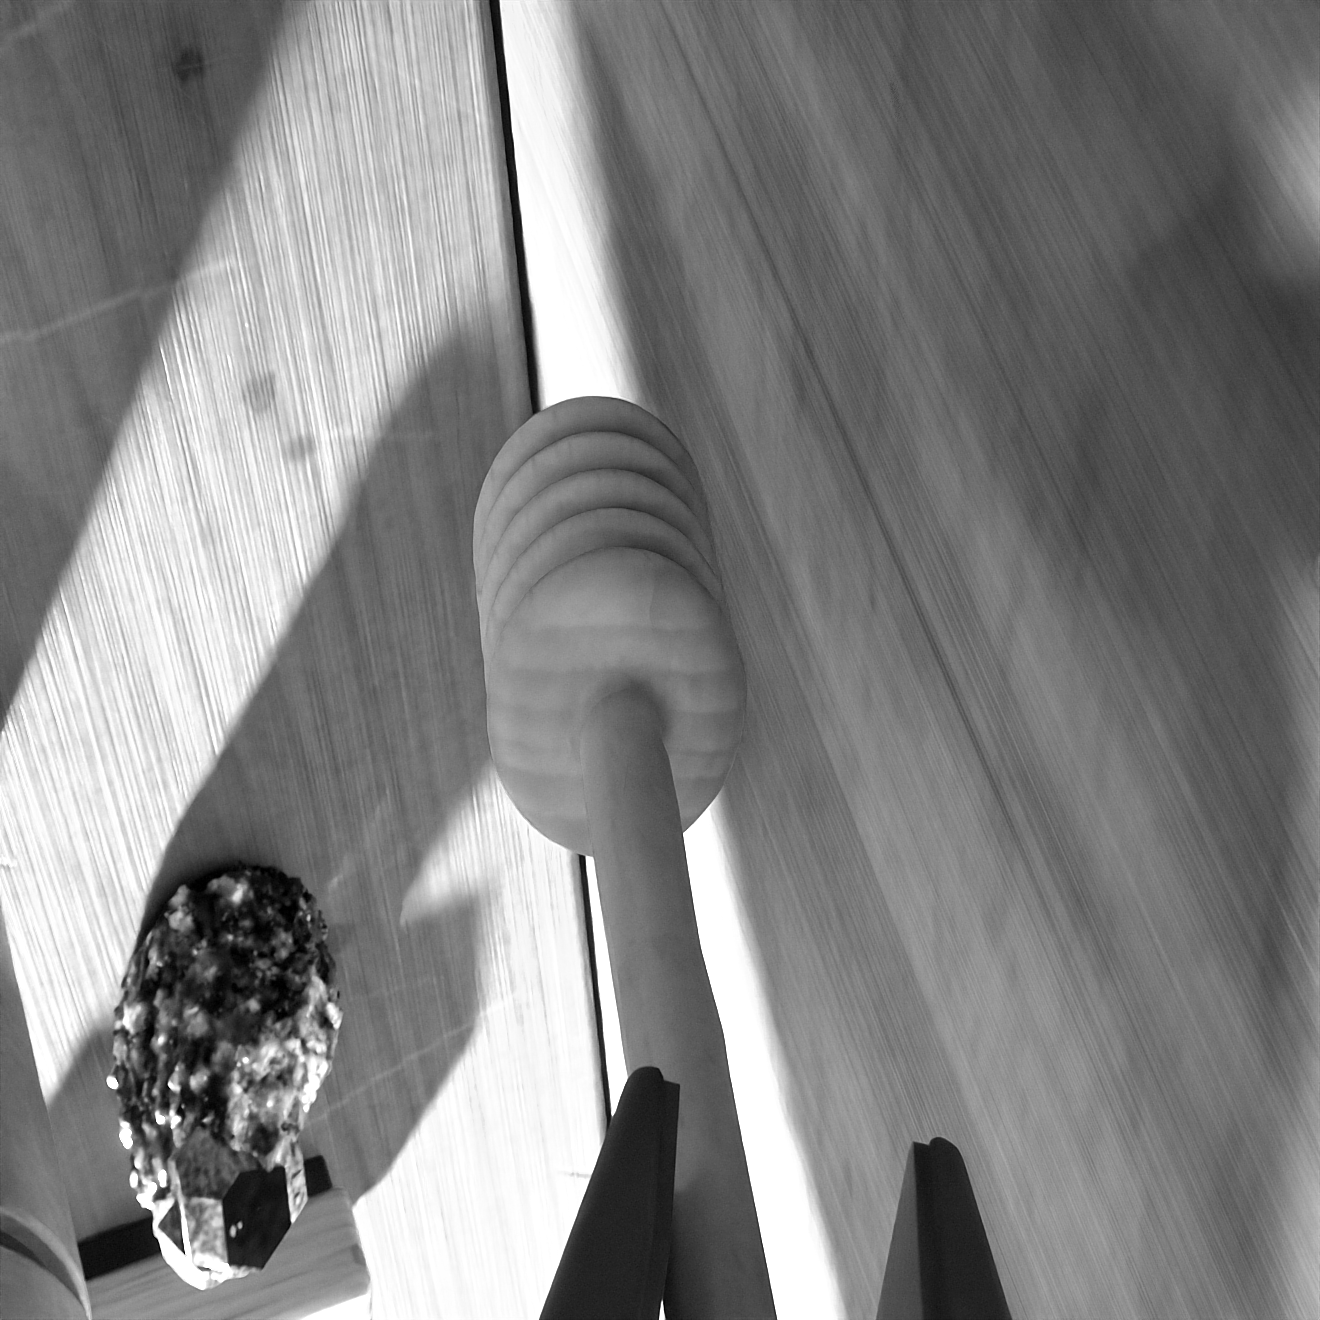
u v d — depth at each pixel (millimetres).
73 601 362
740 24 232
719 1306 164
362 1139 464
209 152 326
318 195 337
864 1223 306
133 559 362
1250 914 170
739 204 247
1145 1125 201
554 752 219
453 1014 452
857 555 238
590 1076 480
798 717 275
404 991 443
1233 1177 185
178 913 400
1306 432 145
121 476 352
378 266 347
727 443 275
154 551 362
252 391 352
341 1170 467
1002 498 196
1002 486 196
